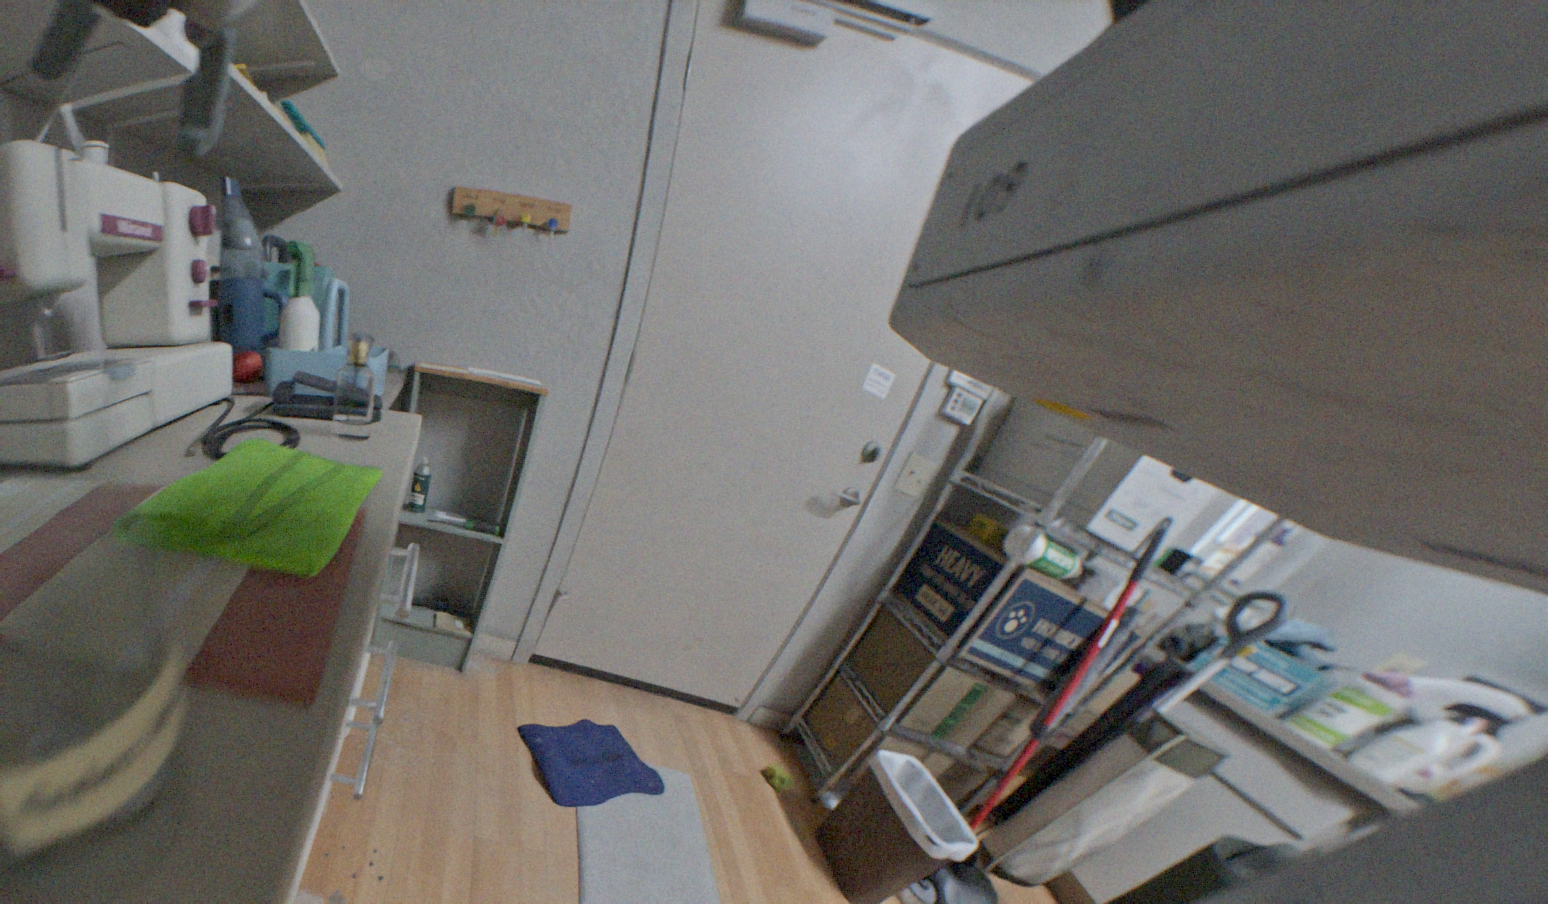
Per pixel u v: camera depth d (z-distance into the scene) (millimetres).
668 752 1340
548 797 1234
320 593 238
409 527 1536
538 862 1087
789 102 433
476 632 1514
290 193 1012
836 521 944
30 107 409
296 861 150
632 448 1129
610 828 1140
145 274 464
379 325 1182
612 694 1554
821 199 525
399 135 837
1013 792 620
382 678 535
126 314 501
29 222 275
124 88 433
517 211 862
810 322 706
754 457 979
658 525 1221
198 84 149
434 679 1606
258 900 126
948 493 679
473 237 952
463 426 1281
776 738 1365
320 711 180
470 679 1608
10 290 314
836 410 789
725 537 1145
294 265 581
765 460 968
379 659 1682
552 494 1302
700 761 1304
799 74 385
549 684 1592
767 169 549
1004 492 510
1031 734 526
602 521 1288
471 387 1185
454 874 1077
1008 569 515
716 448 1019
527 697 1541
